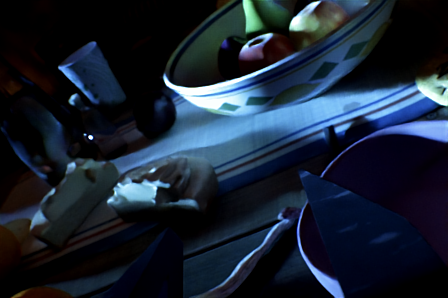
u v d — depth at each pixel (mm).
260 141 506
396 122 415
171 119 632
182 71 587
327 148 436
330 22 493
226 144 539
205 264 398
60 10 3847
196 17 2372
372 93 470
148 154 623
